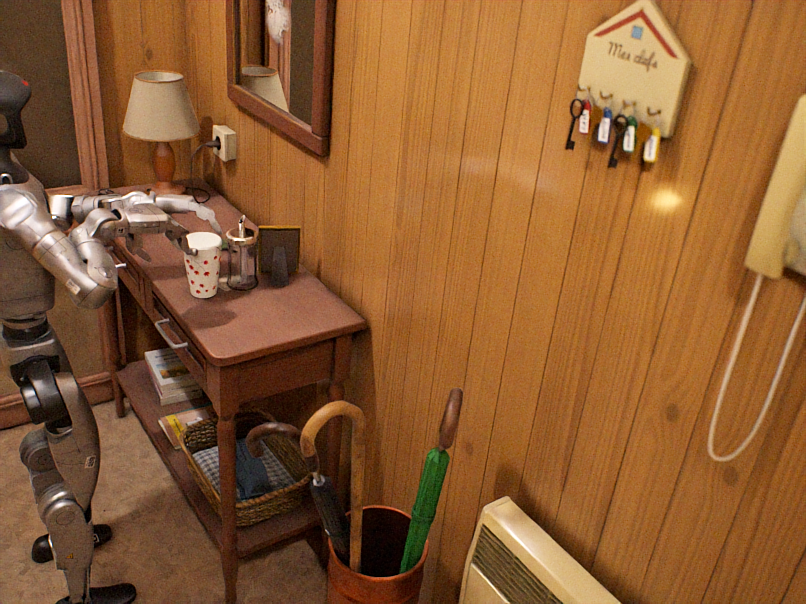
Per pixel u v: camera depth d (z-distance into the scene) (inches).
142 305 81.79
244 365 67.08
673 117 40.21
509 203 52.44
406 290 65.21
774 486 40.25
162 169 89.74
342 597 64.31
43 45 85.46
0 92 55.97
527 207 51.08
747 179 37.95
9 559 83.19
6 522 87.59
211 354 64.09
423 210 60.79
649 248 43.65
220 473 71.33
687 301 42.30
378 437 74.69
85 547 73.15
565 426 52.47
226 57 85.32
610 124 43.00
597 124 44.86
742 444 40.36
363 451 55.53
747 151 37.64
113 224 60.48
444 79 55.35
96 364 104.65
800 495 39.14
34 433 77.11
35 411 64.03
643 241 43.89
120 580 82.06
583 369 49.93
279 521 80.89
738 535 42.74
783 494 39.92
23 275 60.86
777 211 33.91
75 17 84.18
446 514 67.39
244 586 82.77
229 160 90.64
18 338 65.36
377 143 64.19
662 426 45.56
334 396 74.60
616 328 46.90
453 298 59.96
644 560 49.02
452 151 56.30
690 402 43.54
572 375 50.88
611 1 42.31
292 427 53.37
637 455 47.65
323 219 74.68
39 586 80.53
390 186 63.93
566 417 52.20
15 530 86.70
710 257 40.55
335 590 64.89
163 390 95.39
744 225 38.59
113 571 83.00
